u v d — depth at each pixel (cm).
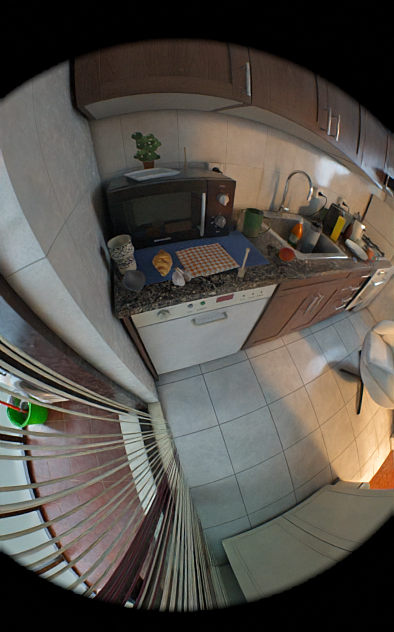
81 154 29.9
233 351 119.6
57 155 16.8
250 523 61.1
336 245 73.2
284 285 66.5
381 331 85.1
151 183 42.7
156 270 57.3
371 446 67.1
